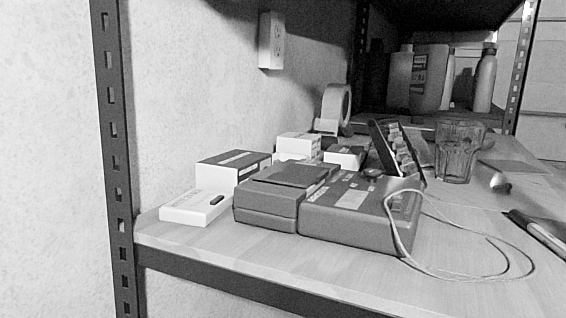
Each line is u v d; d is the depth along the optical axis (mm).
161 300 598
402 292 337
